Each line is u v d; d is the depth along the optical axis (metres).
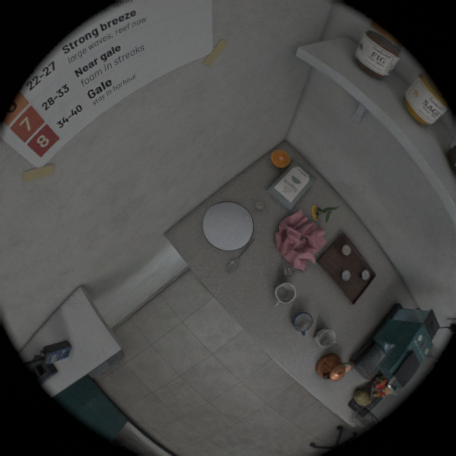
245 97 0.425
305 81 0.521
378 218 0.660
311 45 0.276
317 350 0.637
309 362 0.626
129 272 0.779
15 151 0.151
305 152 0.787
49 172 0.221
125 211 0.459
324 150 0.690
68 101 0.171
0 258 0.213
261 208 0.730
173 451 1.133
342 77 0.256
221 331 1.489
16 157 0.158
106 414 1.009
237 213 0.723
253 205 0.762
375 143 0.483
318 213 0.752
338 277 0.699
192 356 1.433
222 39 0.246
